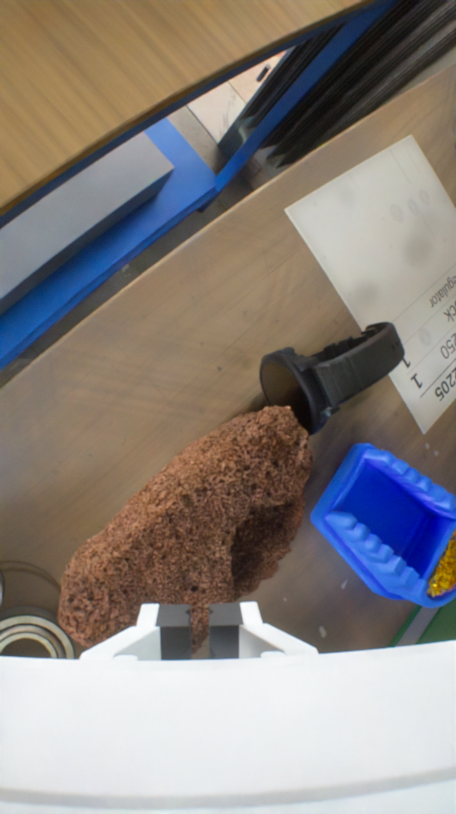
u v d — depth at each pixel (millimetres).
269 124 810
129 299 251
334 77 785
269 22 381
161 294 258
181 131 1170
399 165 330
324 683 84
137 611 191
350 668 88
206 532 201
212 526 202
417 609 323
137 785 59
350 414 305
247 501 210
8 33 292
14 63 295
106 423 244
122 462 247
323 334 298
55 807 56
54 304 900
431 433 334
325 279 300
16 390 227
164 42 341
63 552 234
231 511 205
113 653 107
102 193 841
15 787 56
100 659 104
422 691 79
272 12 383
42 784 57
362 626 306
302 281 293
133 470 249
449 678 82
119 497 246
